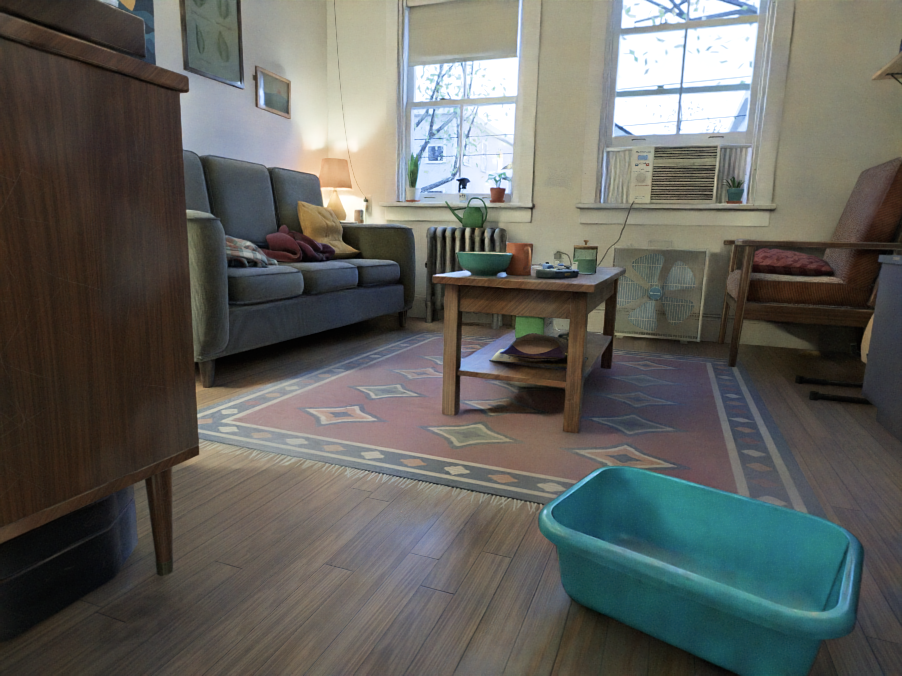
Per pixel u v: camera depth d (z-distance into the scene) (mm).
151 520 884
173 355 849
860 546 775
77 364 711
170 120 808
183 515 1094
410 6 3565
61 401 696
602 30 3143
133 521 958
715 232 3113
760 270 2573
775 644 657
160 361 828
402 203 3665
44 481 685
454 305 1668
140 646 749
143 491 1189
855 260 2350
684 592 686
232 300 2039
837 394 2119
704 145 2992
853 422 1786
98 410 743
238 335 2056
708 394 2051
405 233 3249
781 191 2973
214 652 742
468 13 3440
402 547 1003
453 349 1691
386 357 2523
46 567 779
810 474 1371
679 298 3230
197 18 2760
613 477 1016
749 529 901
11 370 640
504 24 3373
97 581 853
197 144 2836
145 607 826
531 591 888
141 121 765
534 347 1738
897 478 1361
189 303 869
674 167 3064
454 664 732
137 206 771
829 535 830
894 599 892
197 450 910
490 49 3424
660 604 739
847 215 2641
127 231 760
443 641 773
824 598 814
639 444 1528
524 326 2265
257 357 2476
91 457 740
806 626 617
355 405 1807
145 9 2500
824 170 2893
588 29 3185
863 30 2750
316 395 1906
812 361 2711
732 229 3081
